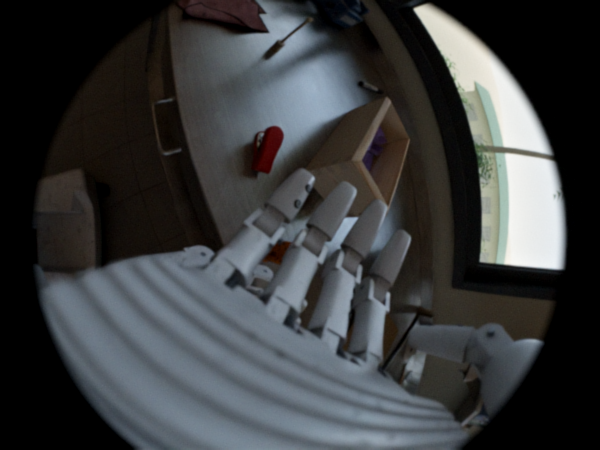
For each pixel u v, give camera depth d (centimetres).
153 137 81.6
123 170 73.5
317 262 7.9
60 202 32.2
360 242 9.2
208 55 20.2
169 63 17.7
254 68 25.5
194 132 21.7
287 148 30.9
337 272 8.2
